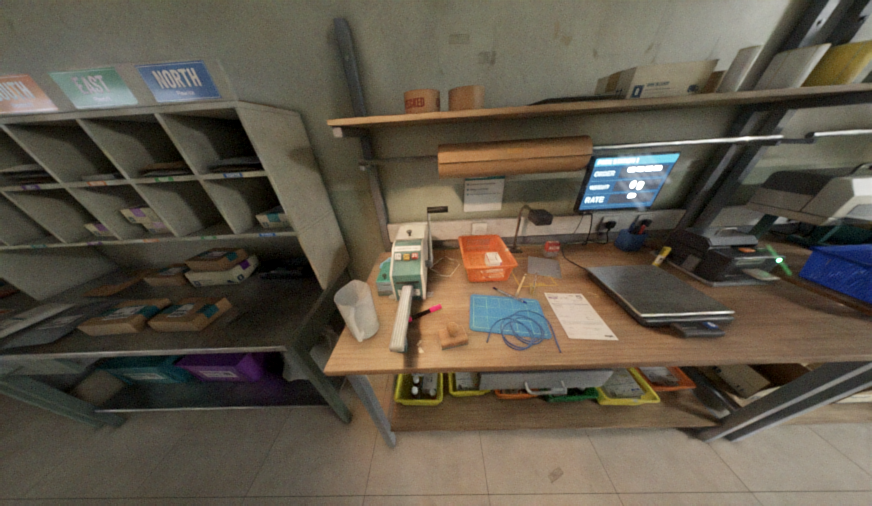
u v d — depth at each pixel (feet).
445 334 2.029
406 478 3.126
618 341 1.962
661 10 2.243
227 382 3.968
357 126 2.237
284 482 3.161
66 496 3.160
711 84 2.143
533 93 2.642
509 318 2.230
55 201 2.609
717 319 2.002
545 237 3.705
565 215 3.455
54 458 3.573
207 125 2.300
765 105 2.532
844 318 2.044
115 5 2.223
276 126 2.302
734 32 2.336
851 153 3.033
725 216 3.426
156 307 2.736
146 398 3.790
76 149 2.337
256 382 3.937
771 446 3.209
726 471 3.007
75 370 2.657
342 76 2.549
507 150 2.401
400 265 2.455
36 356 2.381
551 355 1.877
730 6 2.227
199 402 3.678
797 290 2.405
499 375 2.009
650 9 2.239
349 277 4.077
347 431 3.677
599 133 2.891
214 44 2.391
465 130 2.870
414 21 2.289
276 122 2.304
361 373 1.887
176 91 1.806
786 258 2.955
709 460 3.114
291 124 2.544
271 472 3.266
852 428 3.339
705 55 2.443
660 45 2.396
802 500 2.743
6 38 2.364
